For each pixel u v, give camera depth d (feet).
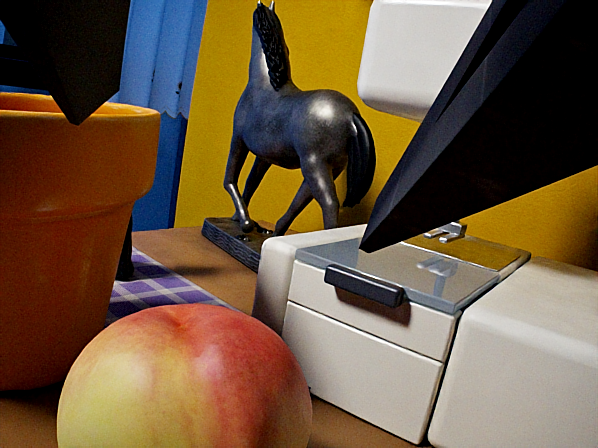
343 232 1.038
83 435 0.401
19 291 0.583
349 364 0.781
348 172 1.294
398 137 2.020
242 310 1.160
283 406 0.448
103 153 0.584
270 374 0.454
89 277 0.667
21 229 0.550
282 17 2.344
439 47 0.835
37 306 0.607
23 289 0.585
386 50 0.894
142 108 0.826
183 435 0.398
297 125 1.334
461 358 0.674
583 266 1.618
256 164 1.732
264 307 0.880
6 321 0.589
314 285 0.815
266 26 1.570
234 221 1.829
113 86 0.230
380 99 0.916
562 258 1.660
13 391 0.652
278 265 0.858
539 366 0.610
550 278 0.929
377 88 0.910
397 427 0.733
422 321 0.707
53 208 0.548
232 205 2.567
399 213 0.176
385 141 2.055
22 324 0.603
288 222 1.577
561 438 0.590
